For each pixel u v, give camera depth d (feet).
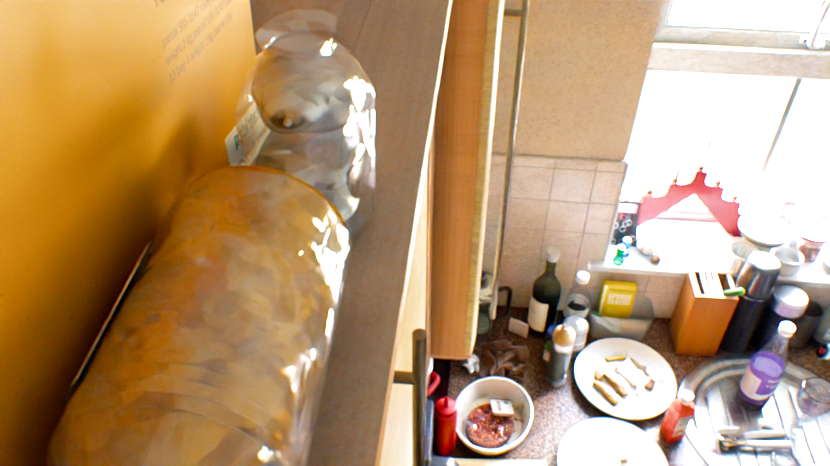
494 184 5.847
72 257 0.863
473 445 5.455
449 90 3.107
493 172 5.769
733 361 6.300
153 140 1.064
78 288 0.880
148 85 1.032
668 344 6.441
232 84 1.385
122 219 0.981
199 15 1.197
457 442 5.675
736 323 6.129
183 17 1.134
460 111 3.171
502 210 3.794
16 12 0.732
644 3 4.770
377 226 1.347
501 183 5.833
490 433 5.624
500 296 6.699
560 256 6.296
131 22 0.969
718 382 6.249
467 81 3.069
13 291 0.755
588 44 4.999
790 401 6.105
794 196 6.206
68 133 0.839
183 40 1.141
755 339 6.362
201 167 1.257
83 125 0.869
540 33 4.980
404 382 1.615
